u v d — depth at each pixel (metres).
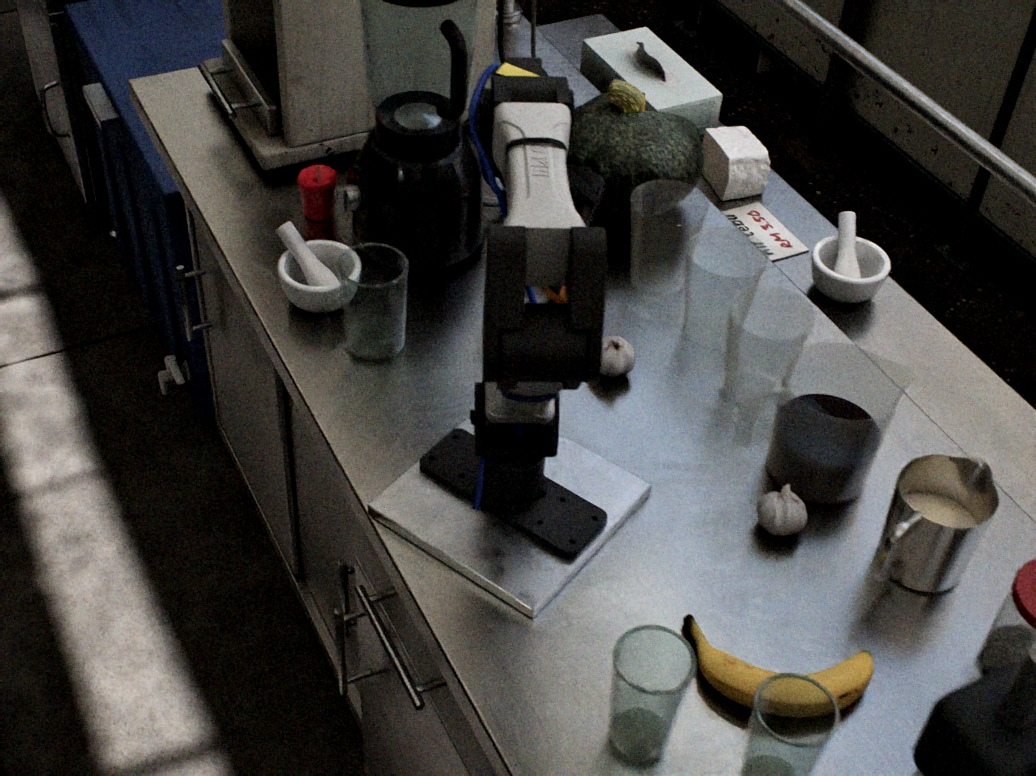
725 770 1.173
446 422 1.473
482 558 1.315
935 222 3.282
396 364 1.538
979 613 1.311
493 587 1.295
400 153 1.573
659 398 1.515
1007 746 0.753
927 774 0.803
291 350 1.547
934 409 1.573
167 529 2.469
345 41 1.709
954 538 1.262
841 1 3.285
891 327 1.679
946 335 1.673
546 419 1.258
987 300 3.067
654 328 1.604
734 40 3.776
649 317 1.618
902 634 1.289
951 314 3.024
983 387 1.605
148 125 1.904
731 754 1.185
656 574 1.330
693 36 3.902
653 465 1.438
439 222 1.608
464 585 1.309
